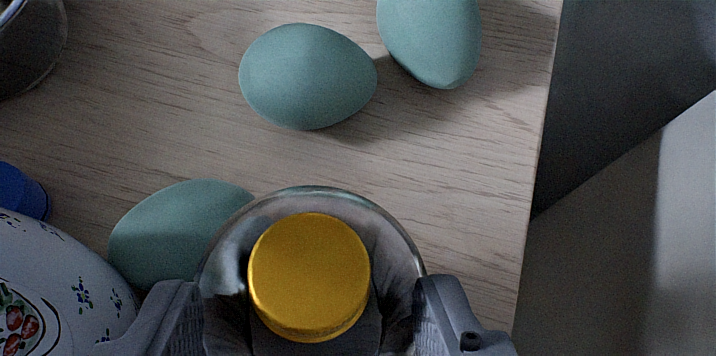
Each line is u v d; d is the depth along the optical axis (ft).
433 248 1.085
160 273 0.883
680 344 1.202
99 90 1.152
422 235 1.092
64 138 1.114
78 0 1.218
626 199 1.617
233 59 1.193
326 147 1.140
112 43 1.189
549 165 2.687
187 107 1.151
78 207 1.071
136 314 0.862
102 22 1.204
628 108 2.105
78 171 1.094
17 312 0.556
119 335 0.769
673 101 2.000
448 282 0.505
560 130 2.369
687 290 1.227
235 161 1.119
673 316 1.253
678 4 1.588
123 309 0.800
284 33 1.001
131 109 1.143
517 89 1.209
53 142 1.110
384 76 1.201
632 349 1.382
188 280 0.892
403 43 1.079
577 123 2.286
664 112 2.073
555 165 2.672
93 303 0.705
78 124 1.126
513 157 1.157
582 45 1.845
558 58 1.937
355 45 1.059
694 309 1.187
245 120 1.149
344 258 0.460
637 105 2.074
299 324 0.441
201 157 1.118
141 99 1.151
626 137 2.293
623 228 1.590
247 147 1.130
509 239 1.100
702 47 1.720
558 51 1.903
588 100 2.121
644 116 2.127
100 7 1.215
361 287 0.453
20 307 0.565
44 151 1.103
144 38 1.197
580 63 1.932
